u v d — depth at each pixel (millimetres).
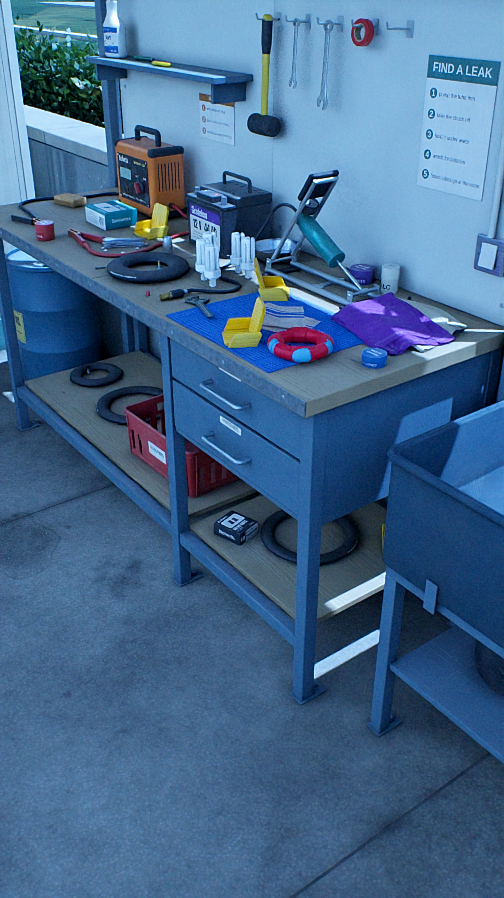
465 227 2038
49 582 2604
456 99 1945
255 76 2507
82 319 3644
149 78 2982
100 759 2024
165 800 1924
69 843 1831
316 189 2167
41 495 3030
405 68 2041
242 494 2648
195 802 1919
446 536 1648
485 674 1902
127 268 2344
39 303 3541
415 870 1774
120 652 2338
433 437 1777
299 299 2197
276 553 2353
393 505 1753
